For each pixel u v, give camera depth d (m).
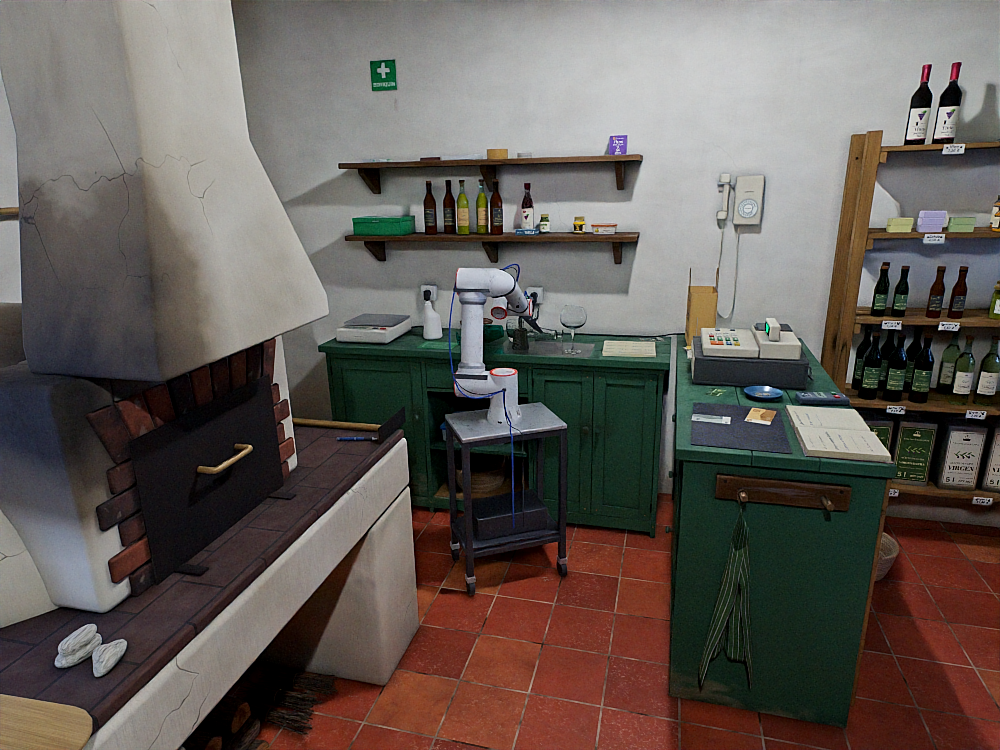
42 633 1.313
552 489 3.249
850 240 2.957
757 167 3.025
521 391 3.129
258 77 3.521
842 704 2.063
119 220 1.227
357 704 2.217
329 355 3.347
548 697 2.226
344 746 2.057
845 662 2.019
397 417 2.318
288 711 2.142
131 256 1.216
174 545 1.498
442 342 3.315
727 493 1.934
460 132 3.327
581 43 3.063
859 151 2.849
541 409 2.861
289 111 3.531
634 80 3.050
